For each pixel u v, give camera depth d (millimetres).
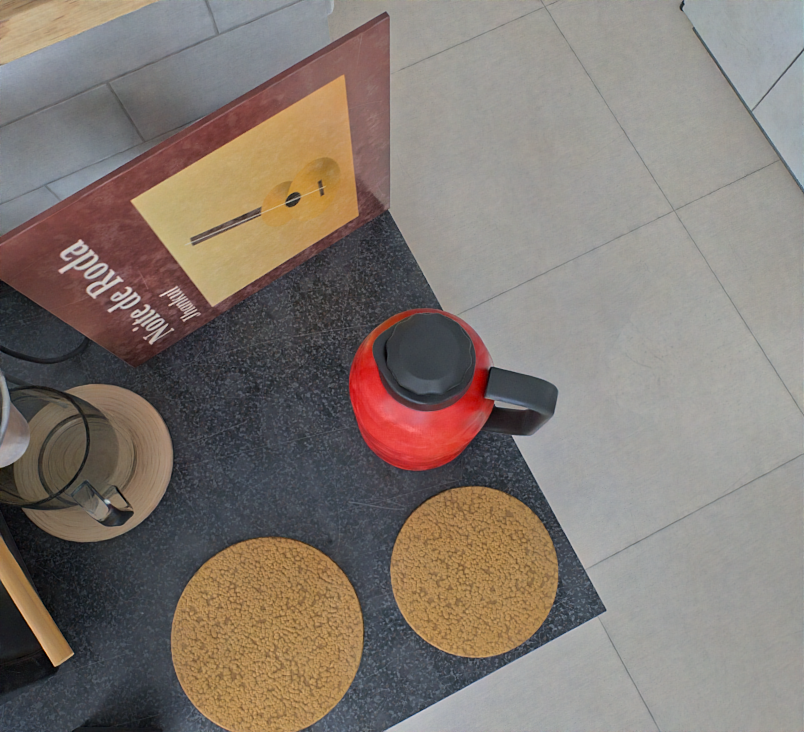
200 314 774
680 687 1572
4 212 739
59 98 635
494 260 1776
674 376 1717
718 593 1614
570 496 1656
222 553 743
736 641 1592
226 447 775
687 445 1683
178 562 750
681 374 1719
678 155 1839
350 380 613
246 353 797
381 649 733
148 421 769
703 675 1577
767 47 1615
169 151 510
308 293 813
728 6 1665
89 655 730
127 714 719
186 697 723
